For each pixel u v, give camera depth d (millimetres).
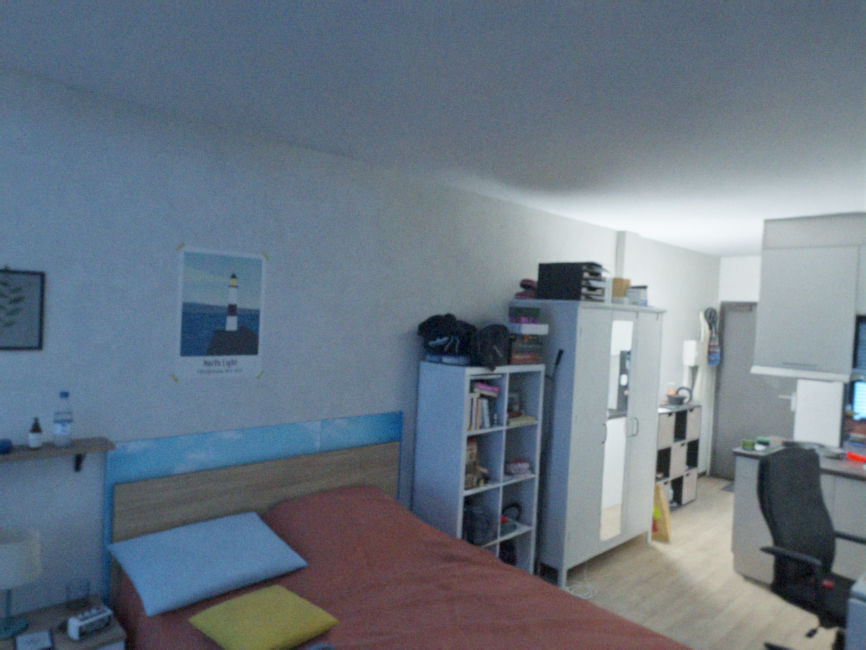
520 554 3941
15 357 2198
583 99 2144
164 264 2552
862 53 1679
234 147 2740
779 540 2956
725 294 6854
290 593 2189
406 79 2044
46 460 2286
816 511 3166
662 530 4811
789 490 3097
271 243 2899
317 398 3135
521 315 3703
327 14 1615
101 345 2398
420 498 3589
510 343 3682
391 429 3483
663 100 2114
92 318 2369
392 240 3434
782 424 6400
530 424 3801
